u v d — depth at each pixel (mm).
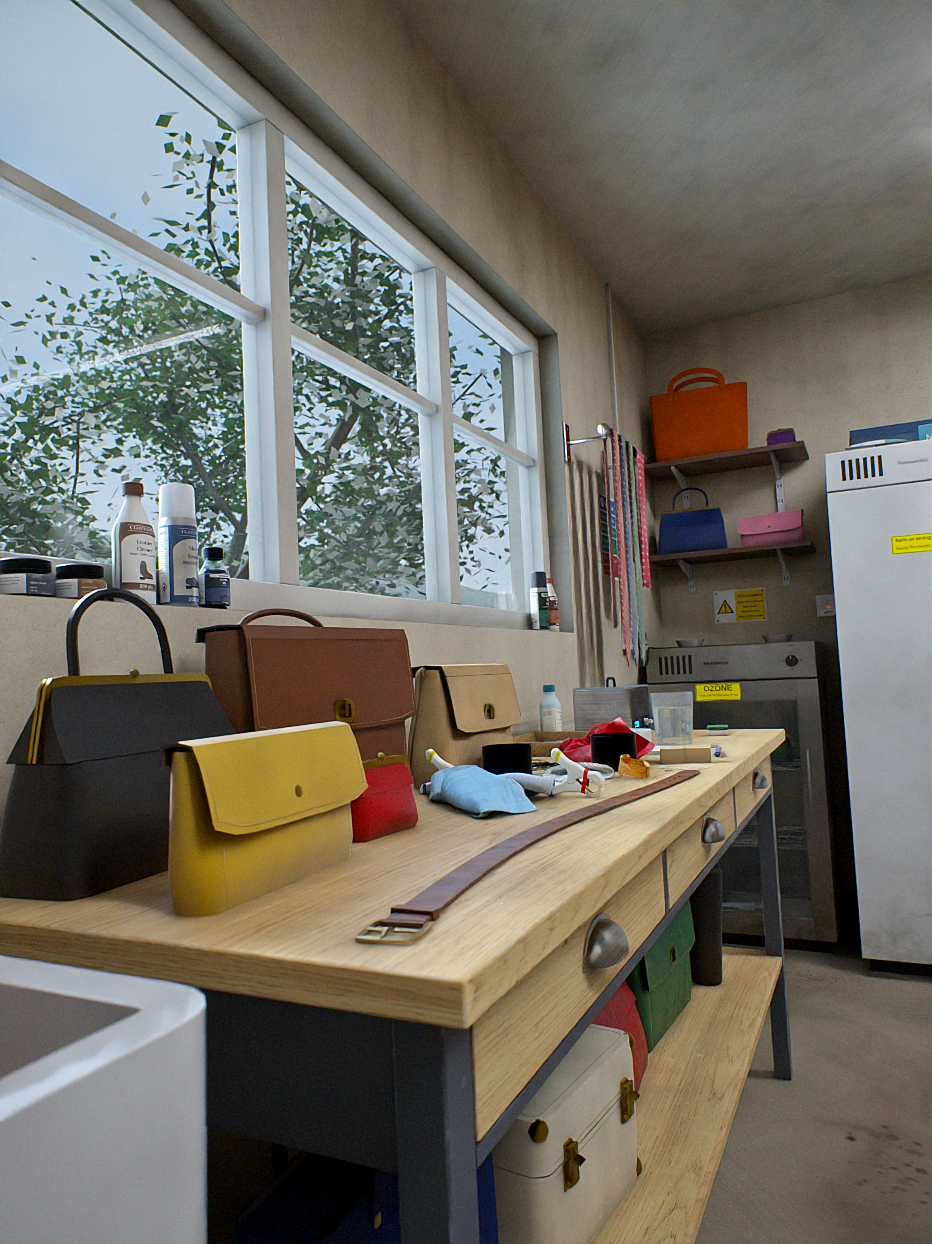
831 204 2757
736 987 1938
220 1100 648
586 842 891
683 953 1822
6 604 920
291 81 1504
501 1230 1038
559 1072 1148
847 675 2804
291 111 1583
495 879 751
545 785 1169
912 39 2031
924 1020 2413
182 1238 357
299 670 1116
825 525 3433
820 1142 1831
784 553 3408
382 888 738
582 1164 1045
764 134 2372
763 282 3305
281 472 1477
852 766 2787
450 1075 556
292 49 1483
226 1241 1143
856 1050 2249
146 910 702
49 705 784
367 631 1253
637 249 2995
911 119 2336
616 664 3026
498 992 549
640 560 2953
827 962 2905
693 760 1549
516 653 2201
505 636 2144
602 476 3036
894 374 3343
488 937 588
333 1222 703
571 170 2501
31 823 766
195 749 677
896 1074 2111
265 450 1479
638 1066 1477
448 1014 512
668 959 1735
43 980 424
